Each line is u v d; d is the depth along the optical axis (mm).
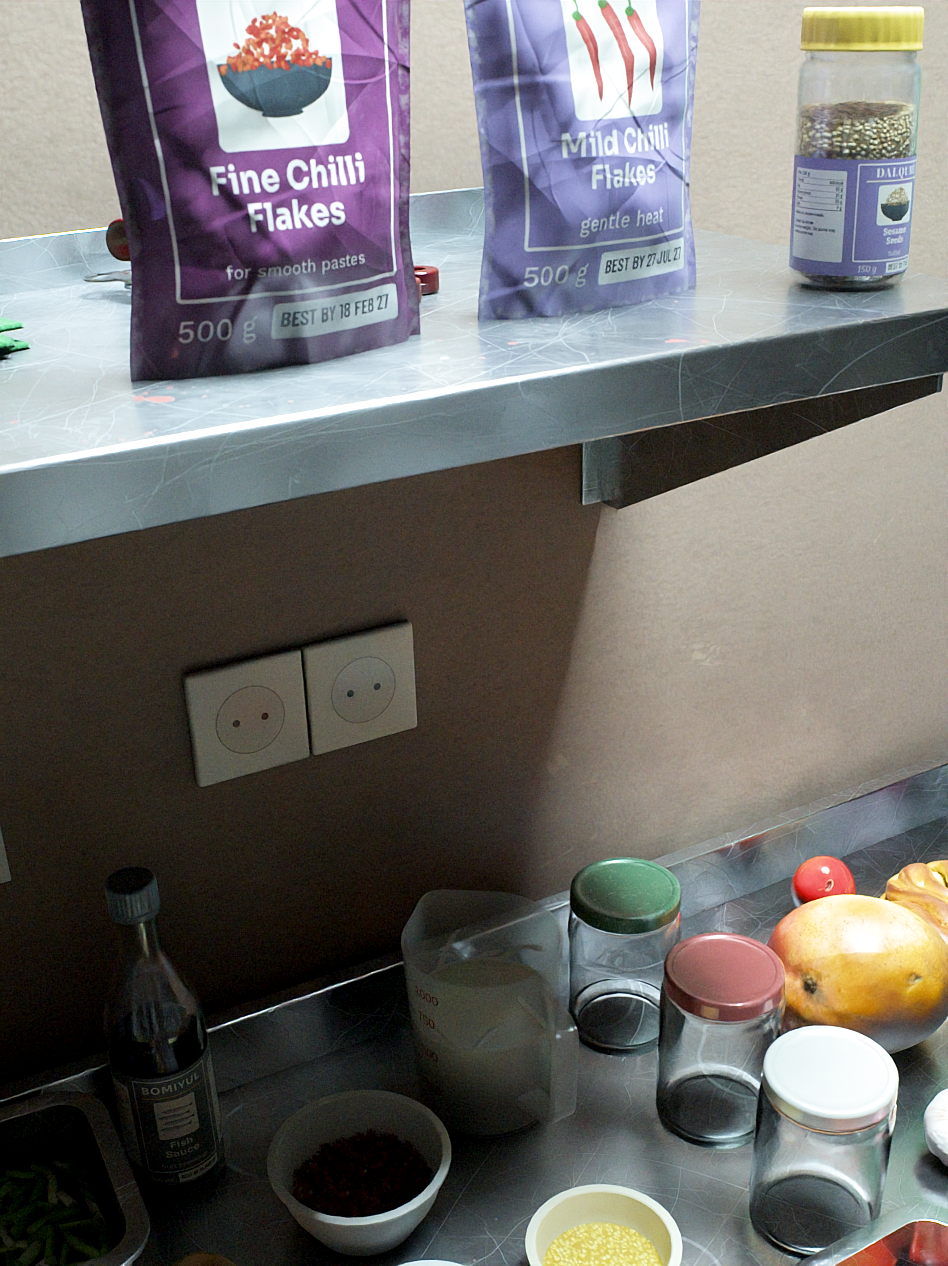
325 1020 1047
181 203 550
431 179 889
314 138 561
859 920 995
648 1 645
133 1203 797
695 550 1108
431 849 1087
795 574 1171
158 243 559
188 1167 916
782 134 1006
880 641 1254
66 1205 839
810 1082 833
